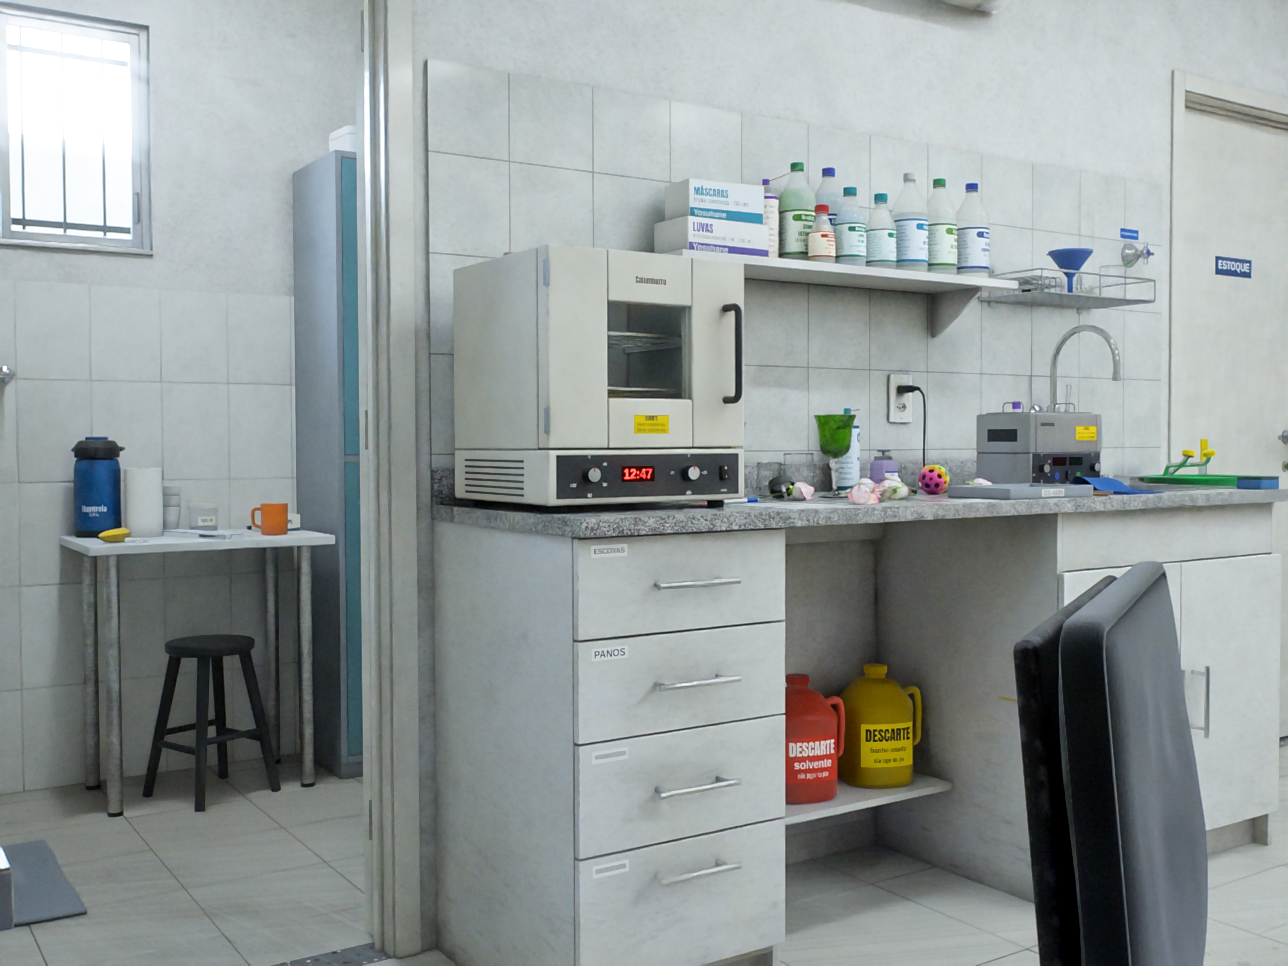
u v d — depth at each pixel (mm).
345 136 3916
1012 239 3452
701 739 2219
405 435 2511
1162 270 3829
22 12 3735
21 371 3728
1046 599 2775
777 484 2691
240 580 4088
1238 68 4016
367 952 2563
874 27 3175
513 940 2293
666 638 2174
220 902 2849
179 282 3966
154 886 2952
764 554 2286
